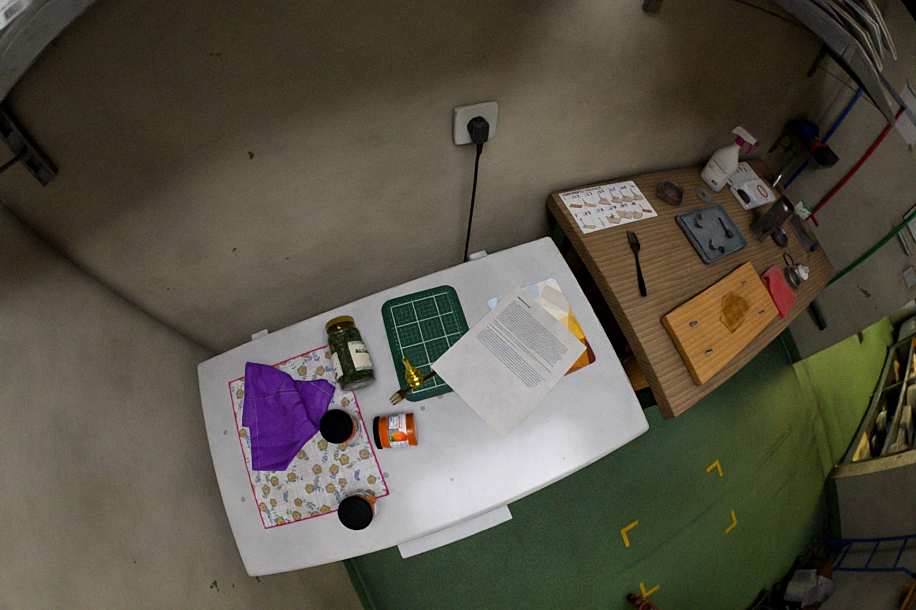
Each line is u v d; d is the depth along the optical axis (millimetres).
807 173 1057
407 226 798
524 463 656
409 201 721
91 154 274
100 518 298
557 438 672
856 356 1551
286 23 290
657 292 759
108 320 484
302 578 841
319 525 607
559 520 1341
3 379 184
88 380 388
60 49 110
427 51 409
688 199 881
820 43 338
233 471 640
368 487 638
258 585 626
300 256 737
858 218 803
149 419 537
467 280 802
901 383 991
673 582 1172
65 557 184
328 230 702
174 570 402
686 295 757
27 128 149
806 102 663
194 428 694
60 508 223
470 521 632
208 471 679
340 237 738
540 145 688
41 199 251
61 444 277
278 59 333
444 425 686
